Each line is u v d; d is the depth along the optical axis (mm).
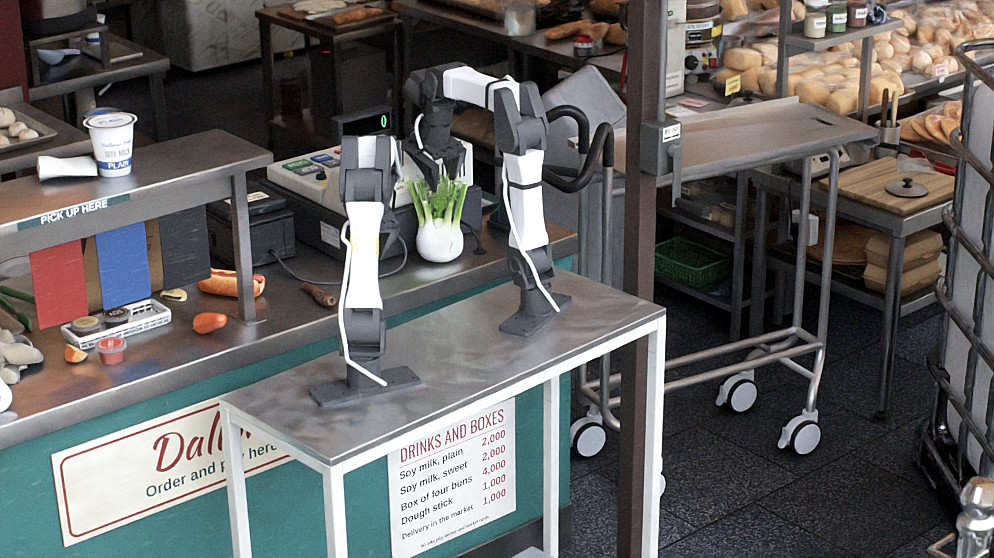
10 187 2972
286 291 3450
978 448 4122
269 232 3554
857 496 4405
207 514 3308
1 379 2978
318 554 3540
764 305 5543
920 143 5031
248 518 3382
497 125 3218
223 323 3209
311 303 3394
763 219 4947
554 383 3684
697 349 5240
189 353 3183
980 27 5875
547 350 3210
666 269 5389
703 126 4408
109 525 3151
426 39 6787
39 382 3071
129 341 3233
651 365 3431
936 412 4404
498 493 3848
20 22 4984
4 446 2930
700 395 4951
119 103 7689
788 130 4375
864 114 5041
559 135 4920
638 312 3368
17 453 2975
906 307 4687
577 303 3411
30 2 5298
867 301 4760
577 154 4918
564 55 5809
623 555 3955
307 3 6797
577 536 4241
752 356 4802
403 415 2971
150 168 3057
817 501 4385
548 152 4957
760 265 5006
